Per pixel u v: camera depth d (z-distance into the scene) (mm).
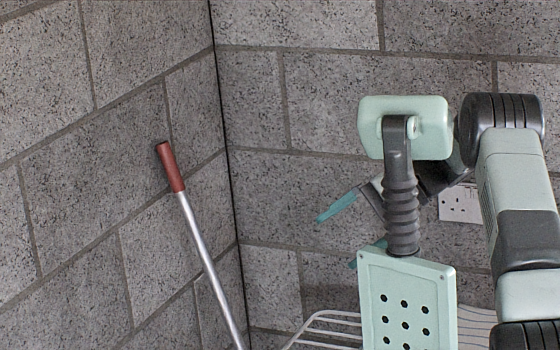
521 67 1964
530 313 1124
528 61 1955
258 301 2454
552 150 1996
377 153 1089
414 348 1084
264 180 2321
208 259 2124
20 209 1740
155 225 2108
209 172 2280
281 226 2346
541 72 1950
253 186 2340
